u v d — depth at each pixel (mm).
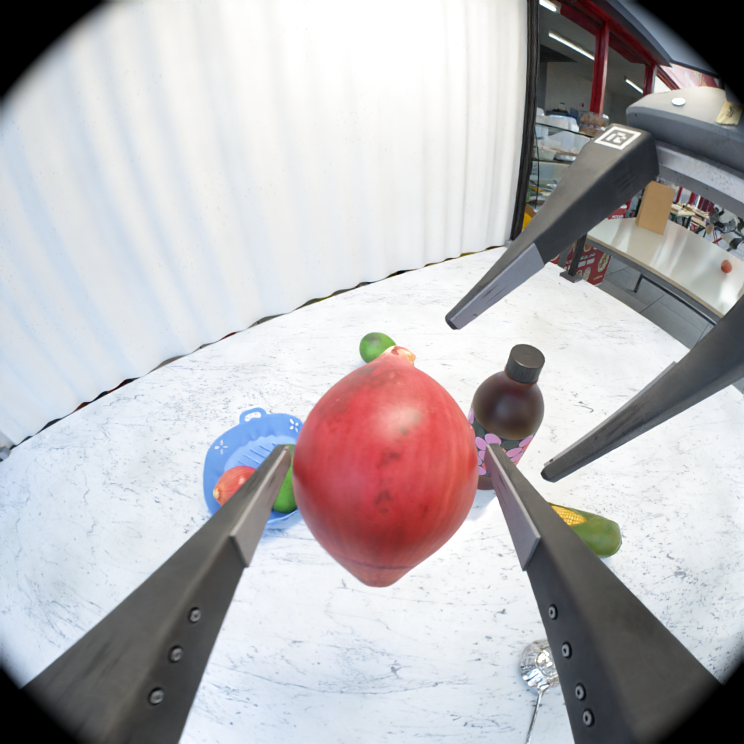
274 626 300
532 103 627
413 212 770
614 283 2490
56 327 471
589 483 393
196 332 688
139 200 439
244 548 67
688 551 276
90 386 596
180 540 379
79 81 222
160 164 418
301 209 635
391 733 204
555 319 686
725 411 428
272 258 664
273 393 579
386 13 378
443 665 258
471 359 605
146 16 204
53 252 385
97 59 217
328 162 587
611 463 409
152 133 371
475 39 474
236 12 276
